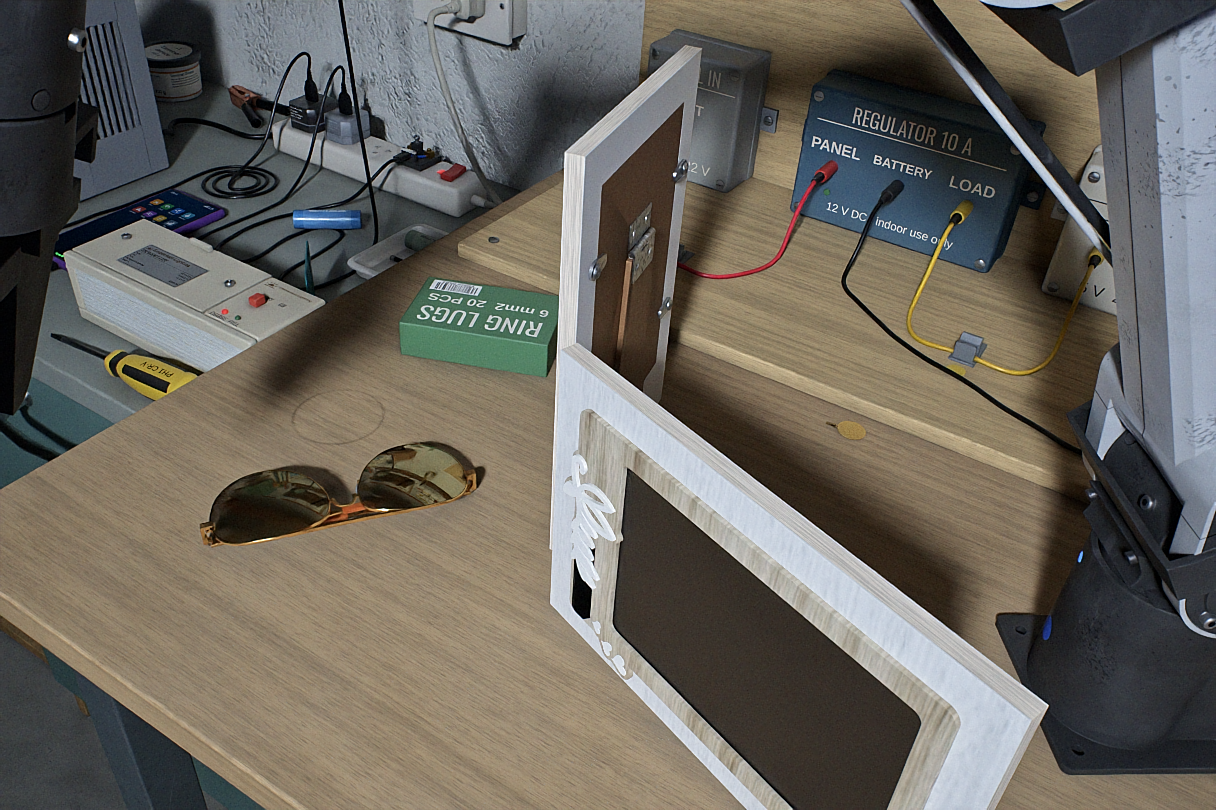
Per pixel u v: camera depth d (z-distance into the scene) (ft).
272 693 1.538
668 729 1.532
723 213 2.815
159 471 1.908
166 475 1.901
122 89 3.362
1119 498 1.343
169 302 2.579
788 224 2.787
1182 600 1.286
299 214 3.286
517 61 3.434
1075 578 1.512
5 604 1.668
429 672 1.587
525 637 1.653
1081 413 1.489
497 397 2.154
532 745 1.496
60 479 1.874
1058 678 1.554
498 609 1.696
